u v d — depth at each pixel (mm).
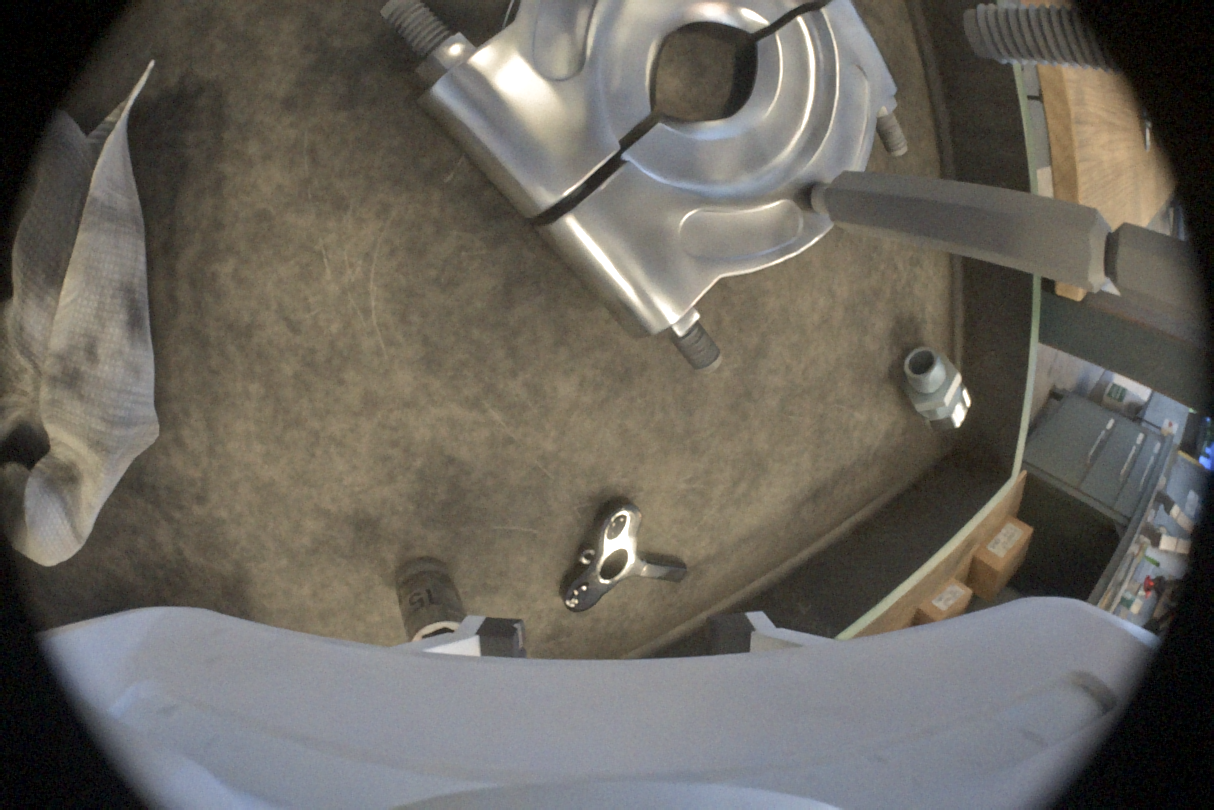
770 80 179
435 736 60
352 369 171
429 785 52
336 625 196
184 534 158
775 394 248
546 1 130
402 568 198
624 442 222
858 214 164
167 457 149
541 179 150
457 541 206
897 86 189
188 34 107
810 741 56
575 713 69
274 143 136
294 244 150
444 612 174
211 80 118
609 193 157
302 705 62
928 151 246
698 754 57
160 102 112
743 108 182
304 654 80
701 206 171
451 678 79
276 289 152
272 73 127
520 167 147
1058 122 198
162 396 143
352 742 55
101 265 96
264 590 178
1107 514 1478
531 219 179
